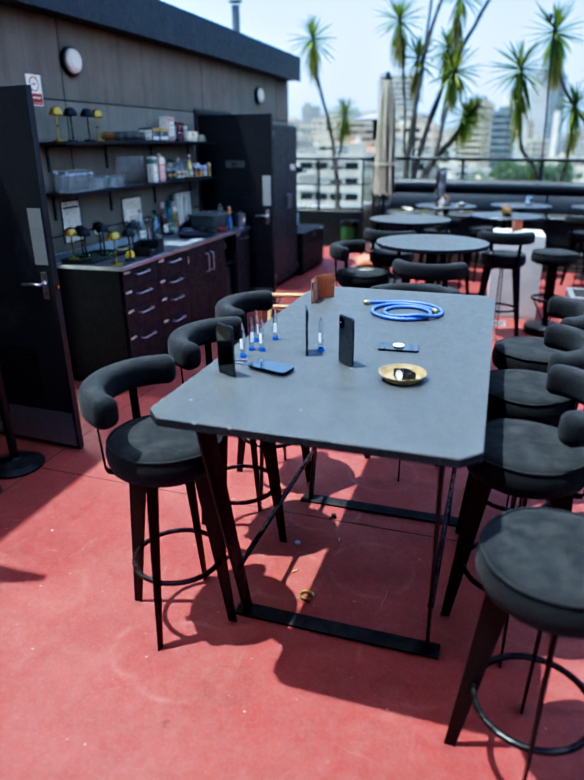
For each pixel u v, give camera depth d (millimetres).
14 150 3066
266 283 6667
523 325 5914
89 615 2364
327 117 10647
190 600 2444
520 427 2095
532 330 5767
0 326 3537
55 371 3513
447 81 9519
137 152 5320
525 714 1922
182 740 1853
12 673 2093
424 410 1667
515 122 9687
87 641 2237
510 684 2035
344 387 1830
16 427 3798
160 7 5040
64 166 4447
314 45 10251
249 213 6441
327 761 1784
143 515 2259
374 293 2978
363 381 1875
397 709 1952
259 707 1966
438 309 2645
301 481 3310
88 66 4557
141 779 1732
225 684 2054
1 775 1736
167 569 2627
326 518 2980
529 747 1514
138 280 4499
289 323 2490
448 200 8167
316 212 10806
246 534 2862
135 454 1949
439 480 1604
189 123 6128
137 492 2226
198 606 2412
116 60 4873
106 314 4449
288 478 3342
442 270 3822
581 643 2197
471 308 2695
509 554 1445
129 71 5059
